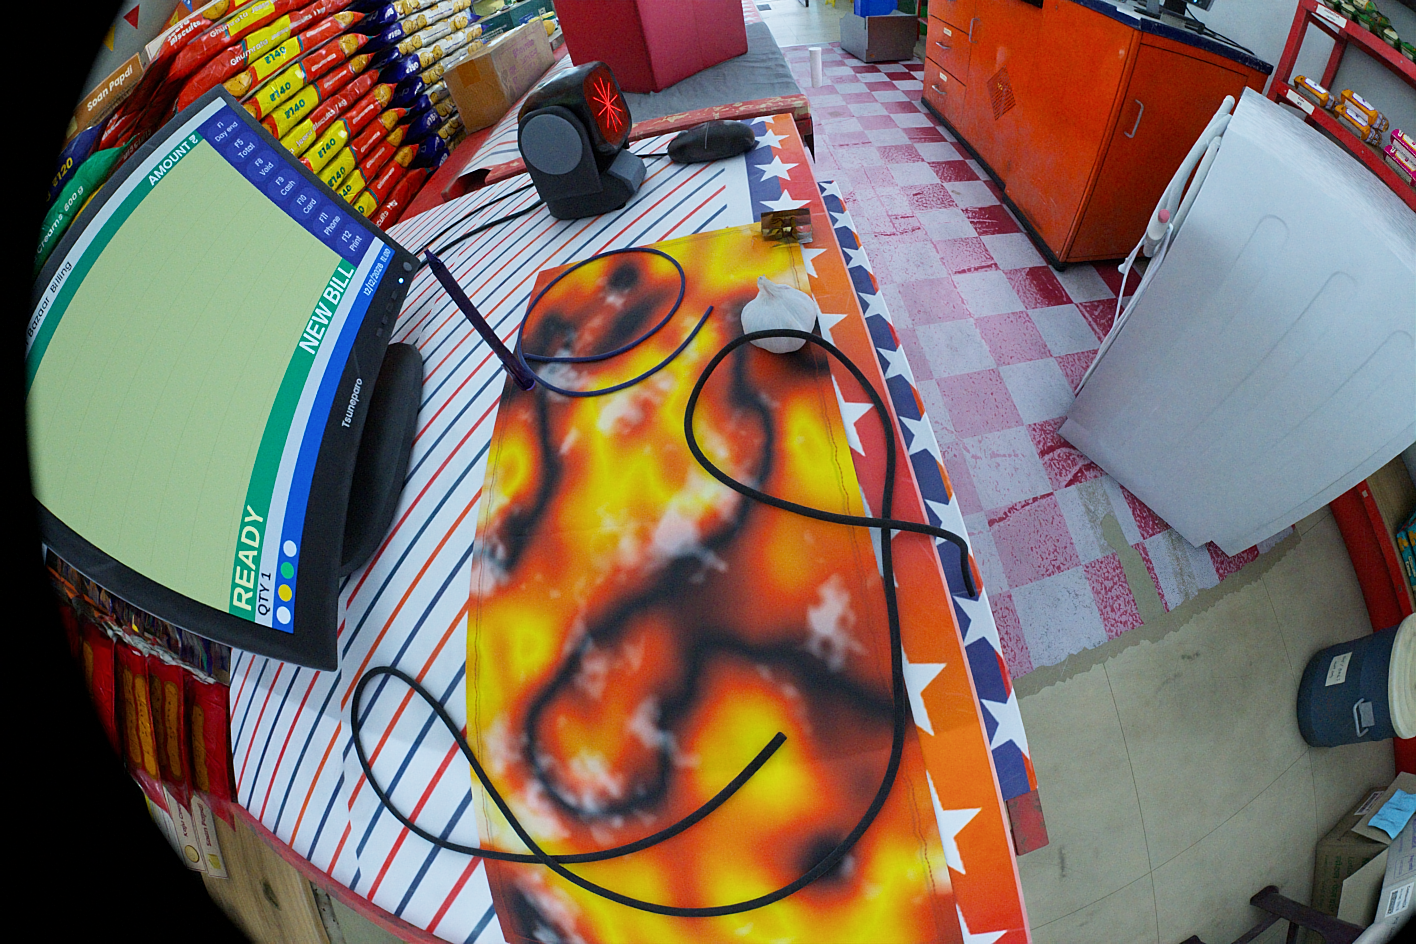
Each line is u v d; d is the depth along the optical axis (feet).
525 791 0.515
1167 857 1.606
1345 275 1.281
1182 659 2.540
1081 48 3.391
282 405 0.595
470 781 0.508
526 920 0.346
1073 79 3.692
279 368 0.607
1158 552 3.073
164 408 0.268
